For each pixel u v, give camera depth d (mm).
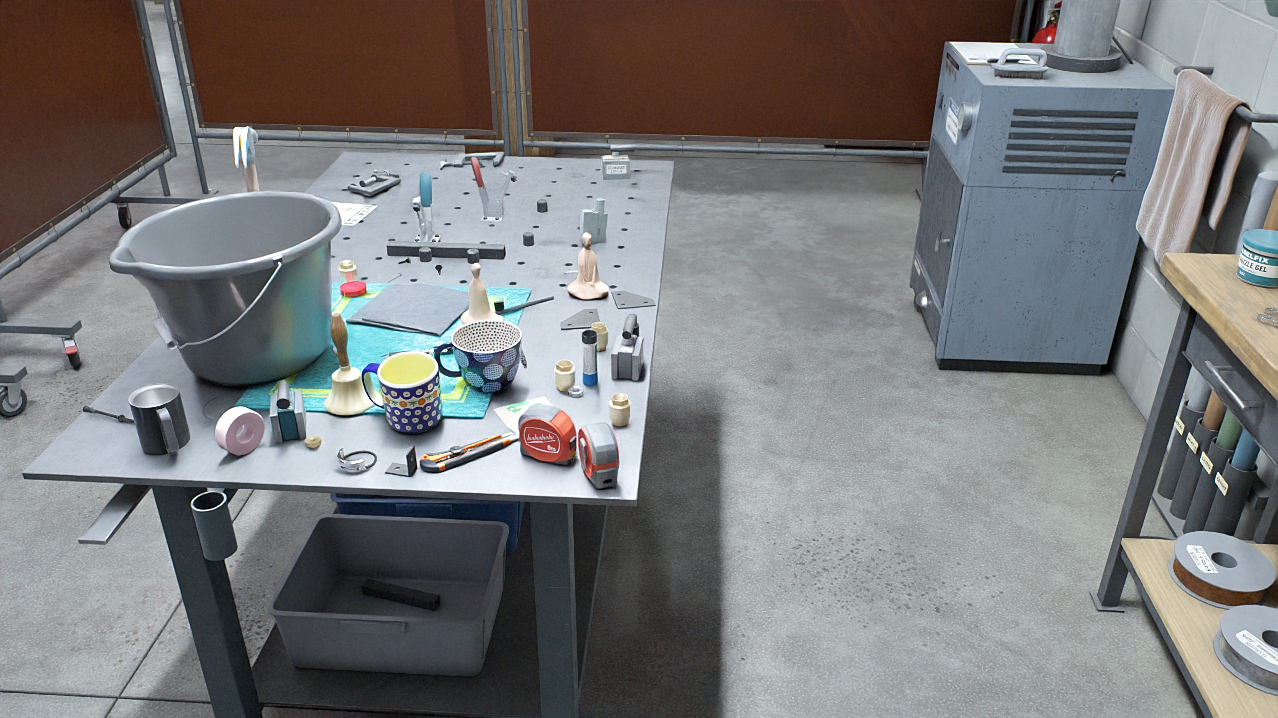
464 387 1716
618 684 2284
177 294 1588
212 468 1517
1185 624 2152
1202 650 2088
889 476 2979
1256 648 2018
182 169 5267
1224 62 2836
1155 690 2281
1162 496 2885
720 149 4650
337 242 2262
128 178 5143
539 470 1519
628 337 1734
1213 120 2620
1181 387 2201
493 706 1952
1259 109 2647
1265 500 2511
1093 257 3260
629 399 1696
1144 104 3019
